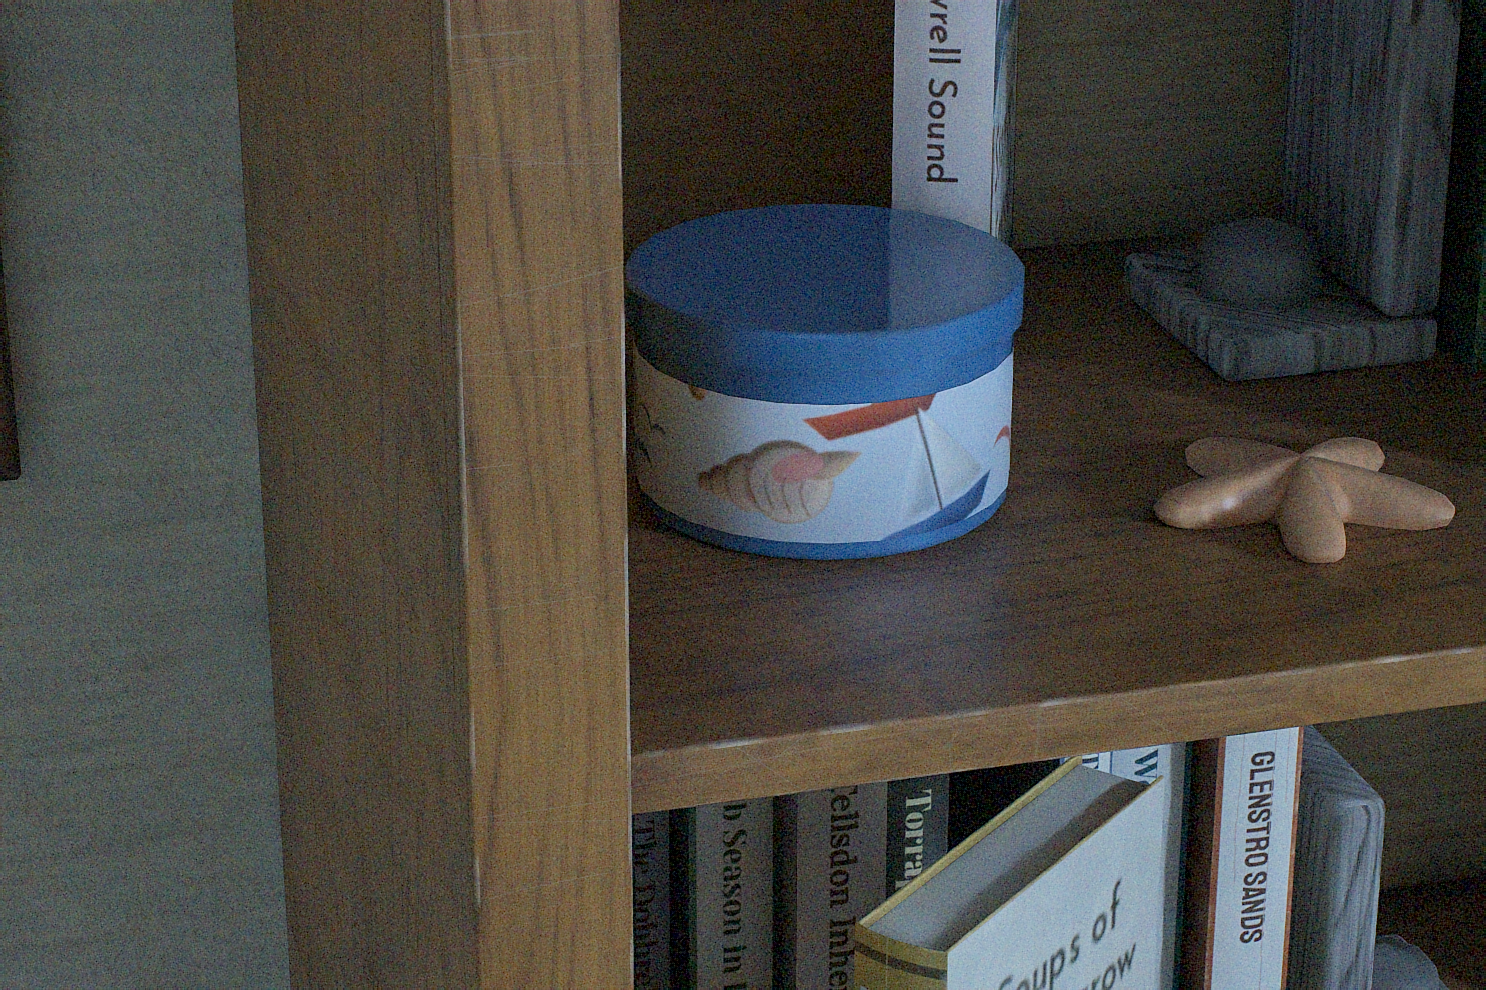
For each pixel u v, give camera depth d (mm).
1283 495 1002
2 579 1201
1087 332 1153
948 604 955
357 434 964
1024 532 1001
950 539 992
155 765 1243
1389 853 1380
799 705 898
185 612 1224
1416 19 1078
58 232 1160
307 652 1122
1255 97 1237
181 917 1269
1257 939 1172
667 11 1165
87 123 1148
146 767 1243
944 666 919
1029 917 994
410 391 868
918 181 1053
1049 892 1002
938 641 933
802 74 1187
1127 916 1052
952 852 1008
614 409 816
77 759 1234
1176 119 1232
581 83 783
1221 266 1131
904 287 987
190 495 1208
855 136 1201
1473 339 1118
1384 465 1047
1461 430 1073
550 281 799
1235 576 972
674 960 1157
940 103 1042
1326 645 931
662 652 927
